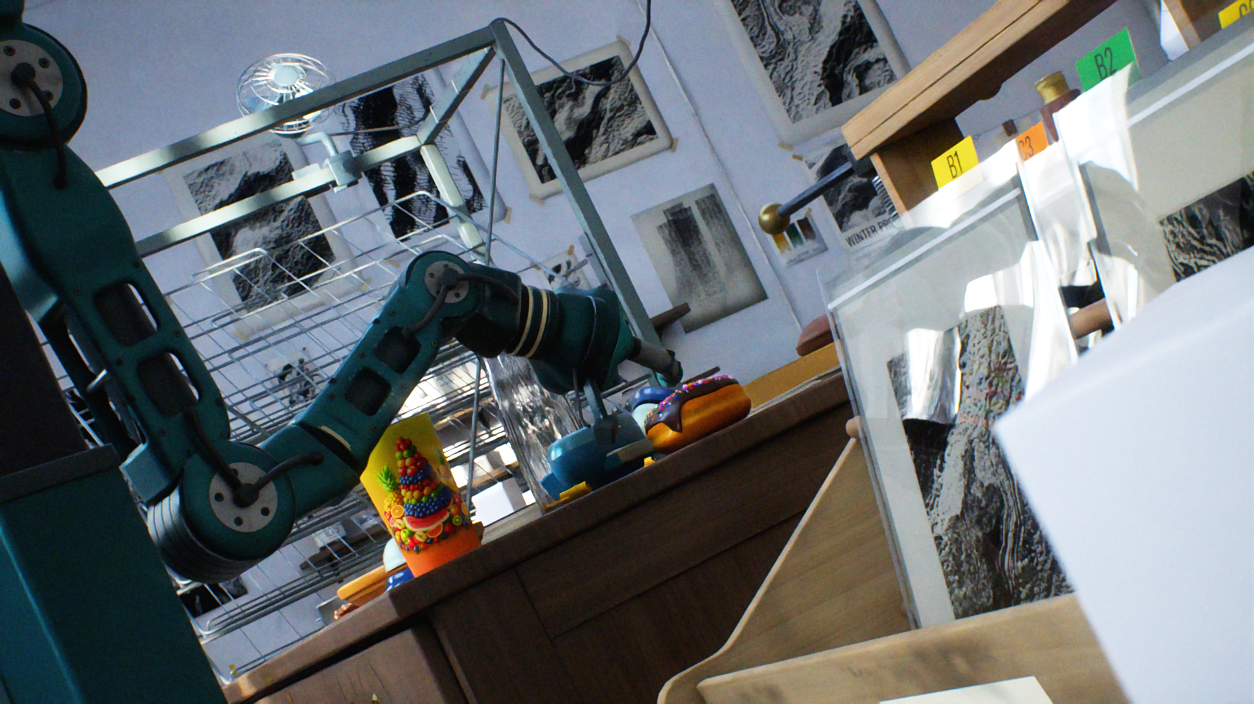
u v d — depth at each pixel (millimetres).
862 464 1680
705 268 8645
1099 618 331
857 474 1677
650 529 1790
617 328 1703
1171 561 327
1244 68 1147
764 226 3348
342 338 8087
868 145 2635
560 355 1689
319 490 1522
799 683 1419
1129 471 328
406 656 1779
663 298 8555
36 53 1495
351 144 8289
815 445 1858
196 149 3207
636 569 1777
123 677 1247
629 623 1768
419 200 8319
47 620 1224
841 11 9151
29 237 1463
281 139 8203
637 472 1787
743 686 1507
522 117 8550
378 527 7695
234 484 1470
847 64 9096
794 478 1844
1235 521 323
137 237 7930
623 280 3379
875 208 8965
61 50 1514
